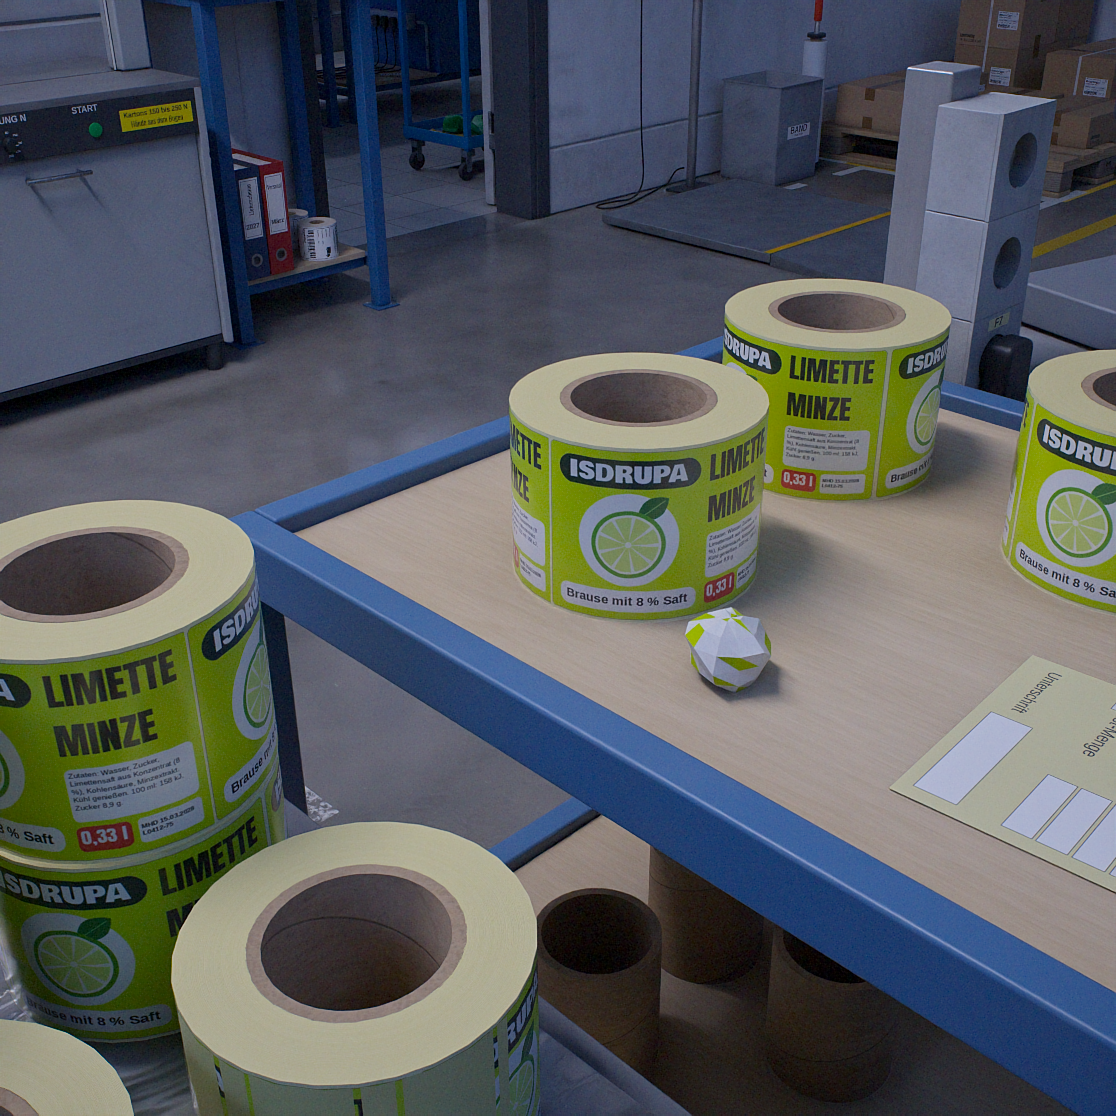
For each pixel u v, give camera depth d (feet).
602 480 2.321
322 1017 1.670
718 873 1.956
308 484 10.403
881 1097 3.046
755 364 2.816
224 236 12.712
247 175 12.732
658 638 2.396
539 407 2.447
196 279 12.134
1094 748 2.094
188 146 11.655
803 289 3.047
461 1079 1.647
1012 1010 1.638
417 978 1.972
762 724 2.165
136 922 1.974
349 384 12.263
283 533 2.682
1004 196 3.245
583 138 17.450
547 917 3.081
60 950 1.993
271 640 2.831
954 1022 1.716
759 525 2.544
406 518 2.823
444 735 7.510
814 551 2.677
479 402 11.849
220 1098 1.667
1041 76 21.524
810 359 2.731
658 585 2.408
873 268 15.073
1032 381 2.533
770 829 1.878
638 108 17.969
